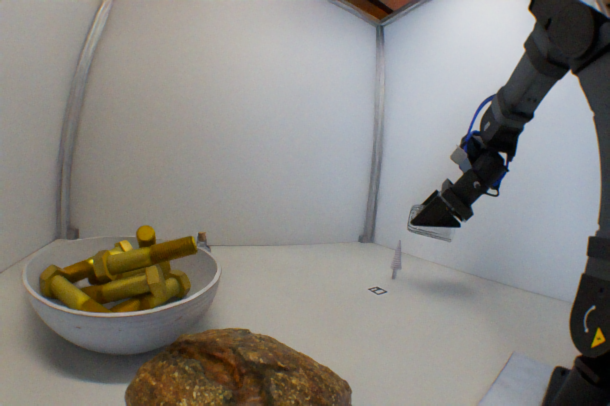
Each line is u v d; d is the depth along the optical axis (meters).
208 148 0.650
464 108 0.605
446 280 0.514
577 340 0.088
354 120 0.890
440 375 0.197
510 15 0.419
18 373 0.080
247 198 0.714
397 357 0.242
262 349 0.148
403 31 0.819
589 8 0.065
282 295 0.411
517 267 0.432
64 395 0.095
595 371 0.053
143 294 0.252
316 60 0.796
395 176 0.859
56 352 0.136
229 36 0.645
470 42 0.561
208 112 0.641
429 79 0.722
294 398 0.109
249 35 0.675
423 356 0.238
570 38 0.102
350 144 0.886
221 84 0.651
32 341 0.127
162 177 0.594
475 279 0.509
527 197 0.431
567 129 0.331
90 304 0.177
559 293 0.316
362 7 1.907
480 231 0.545
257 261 0.586
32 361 0.105
